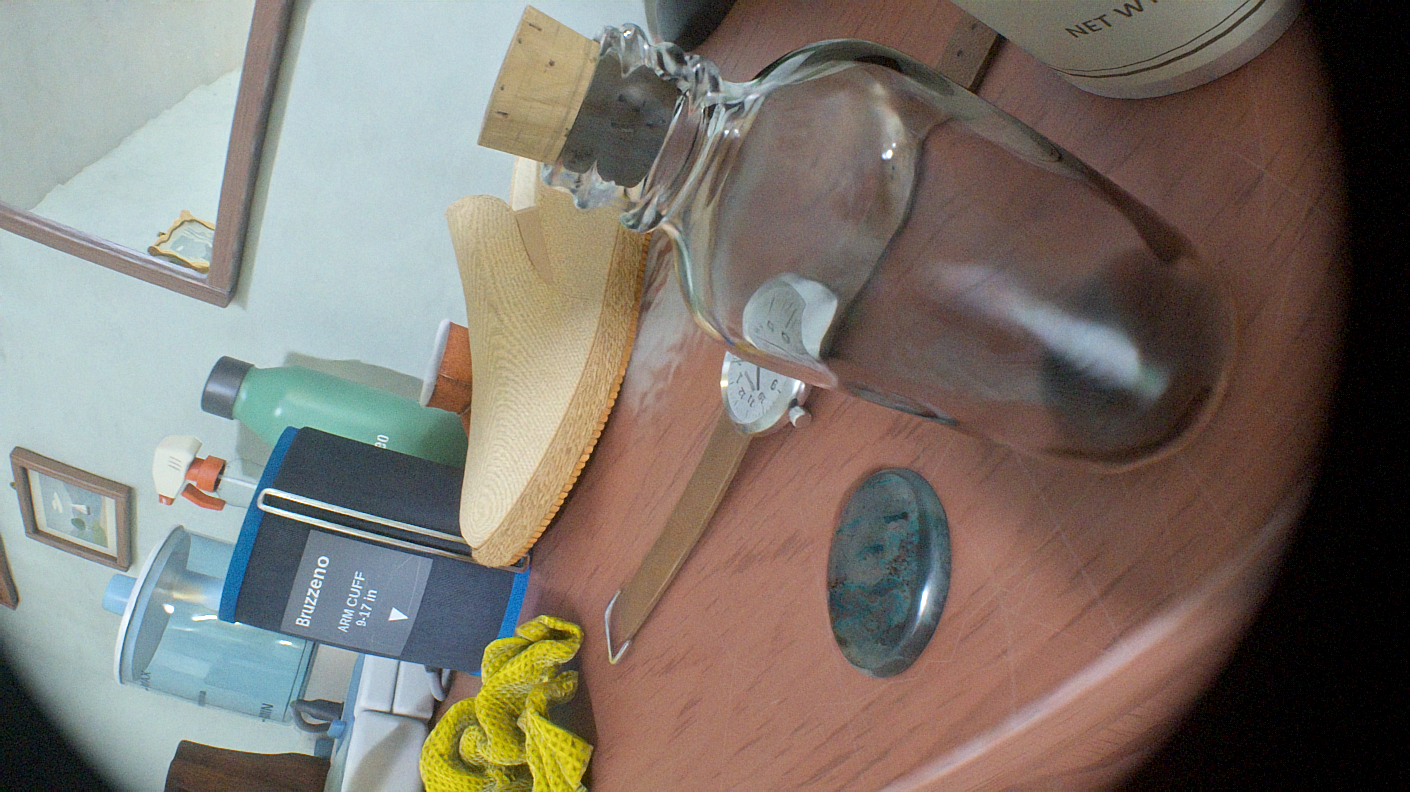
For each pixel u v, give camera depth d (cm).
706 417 20.9
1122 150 10.3
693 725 15.6
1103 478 8.8
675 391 23.7
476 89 51.1
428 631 30.1
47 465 70.4
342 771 34.7
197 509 77.2
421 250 58.8
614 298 29.9
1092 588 8.3
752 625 15.1
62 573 85.4
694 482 19.4
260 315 61.6
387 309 62.1
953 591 10.5
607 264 31.0
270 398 52.2
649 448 24.1
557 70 5.9
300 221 56.4
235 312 61.3
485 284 30.3
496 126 6.0
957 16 15.8
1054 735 8.9
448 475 34.5
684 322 25.0
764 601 15.0
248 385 52.7
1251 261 7.7
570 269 30.2
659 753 16.4
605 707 20.0
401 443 54.8
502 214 30.9
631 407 27.2
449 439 56.4
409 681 40.0
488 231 30.8
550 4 48.0
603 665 21.3
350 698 42.7
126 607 51.9
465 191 55.9
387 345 64.4
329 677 56.4
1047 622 8.7
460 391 45.3
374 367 65.9
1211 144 8.8
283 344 63.7
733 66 30.0
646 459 24.0
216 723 109.5
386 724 37.1
